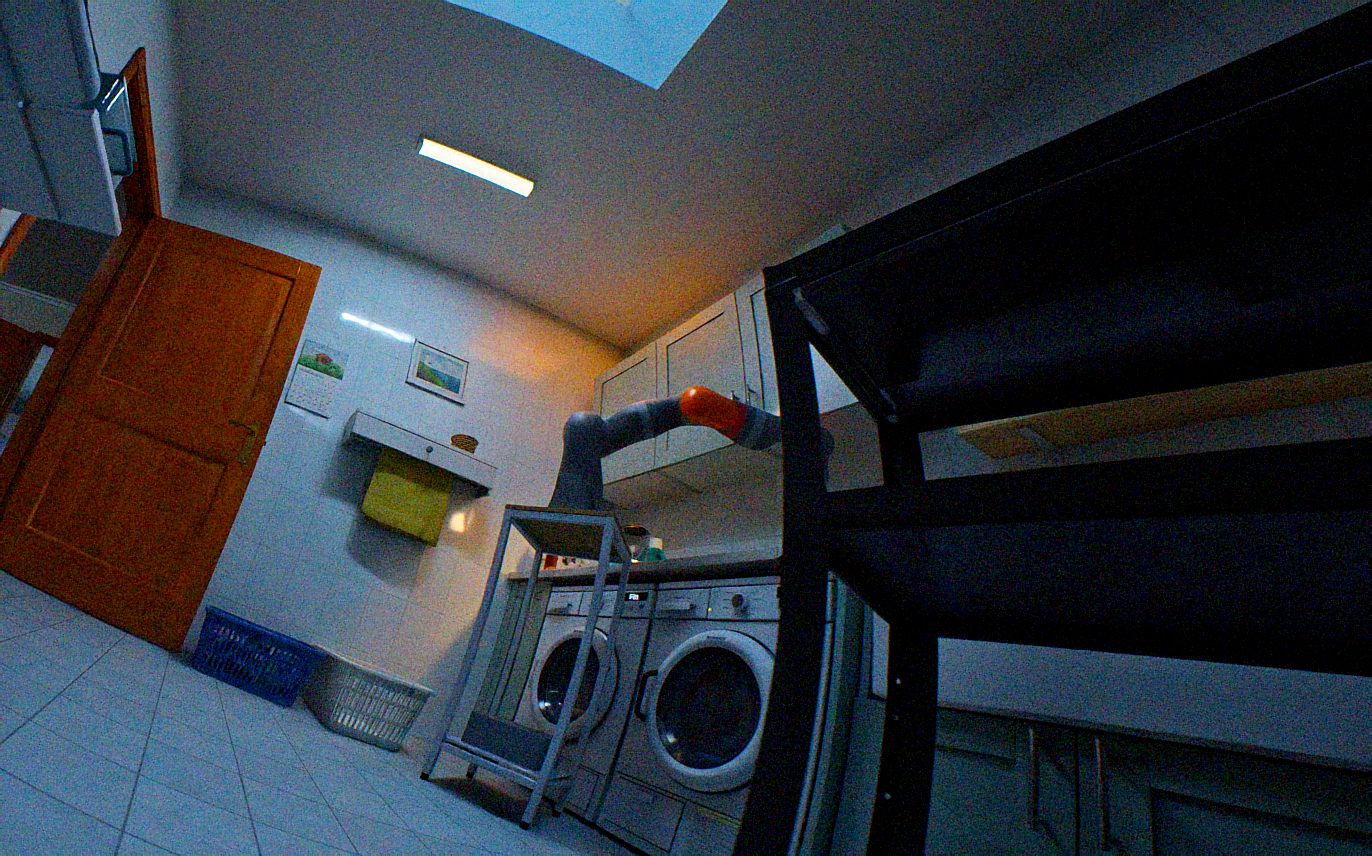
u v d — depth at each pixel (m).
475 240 2.318
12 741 0.633
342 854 0.590
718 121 1.043
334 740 1.380
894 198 0.698
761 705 0.618
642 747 0.928
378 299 2.599
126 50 1.659
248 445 2.213
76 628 1.675
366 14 1.545
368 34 1.622
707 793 0.665
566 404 2.265
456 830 0.789
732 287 1.473
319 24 1.683
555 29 1.251
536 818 0.976
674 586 1.063
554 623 1.609
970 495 0.159
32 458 2.326
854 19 0.534
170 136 2.462
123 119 0.827
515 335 2.428
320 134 2.231
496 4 1.314
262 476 2.393
